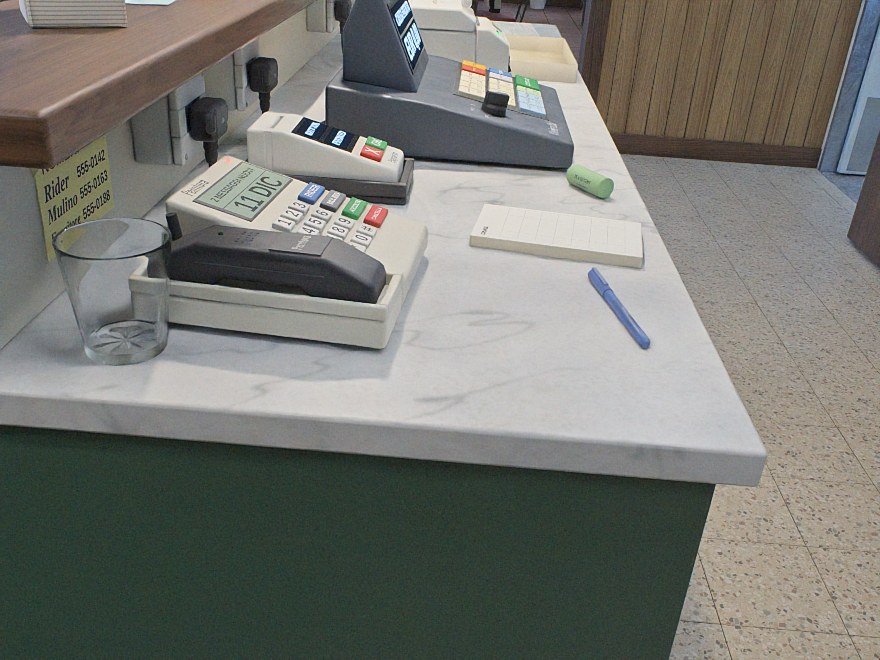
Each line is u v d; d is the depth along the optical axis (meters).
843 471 2.112
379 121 1.061
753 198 4.062
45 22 0.707
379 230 0.756
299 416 0.559
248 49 1.016
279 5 1.008
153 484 0.604
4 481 0.610
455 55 1.420
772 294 3.060
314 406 0.568
